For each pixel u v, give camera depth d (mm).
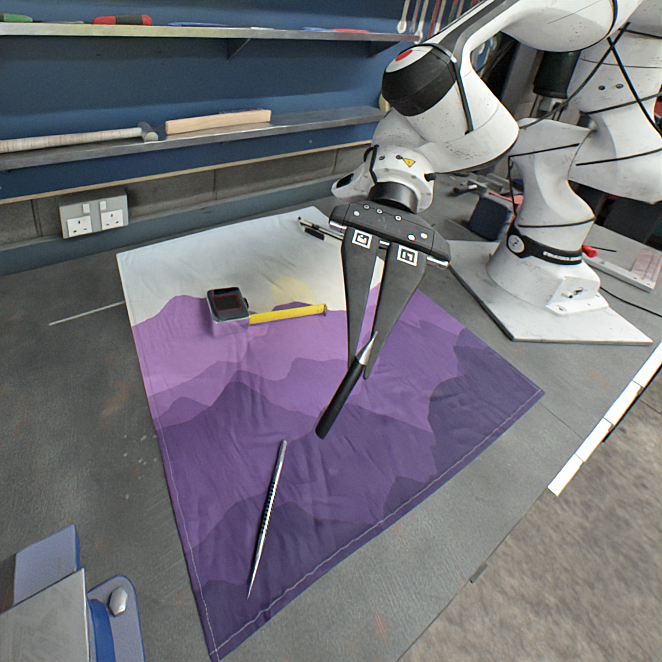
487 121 373
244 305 607
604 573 840
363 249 354
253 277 728
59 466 405
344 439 448
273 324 618
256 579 326
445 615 777
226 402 486
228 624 299
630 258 841
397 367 548
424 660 713
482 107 371
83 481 393
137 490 389
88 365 528
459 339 602
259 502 382
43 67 601
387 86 413
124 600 296
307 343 584
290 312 619
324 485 401
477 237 905
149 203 821
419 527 368
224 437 444
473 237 904
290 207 1008
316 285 714
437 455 433
